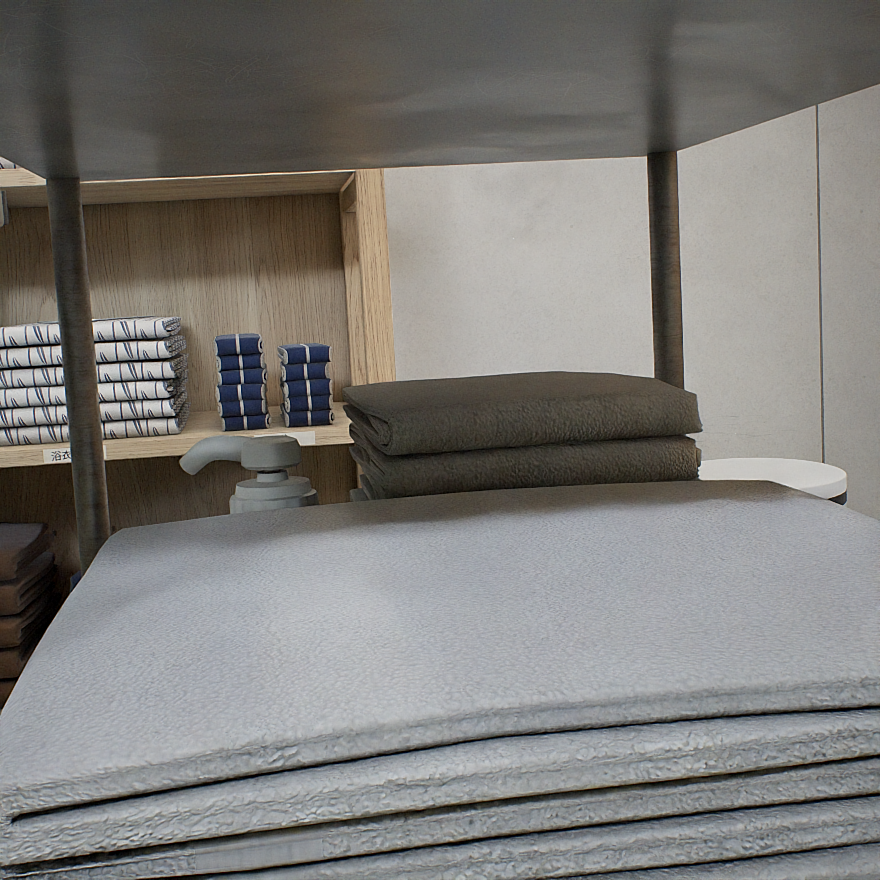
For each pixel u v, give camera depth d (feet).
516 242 7.463
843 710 1.090
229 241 7.226
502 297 7.489
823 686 1.078
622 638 1.161
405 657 1.128
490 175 7.400
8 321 7.123
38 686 1.116
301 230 7.270
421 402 2.228
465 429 2.139
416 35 1.395
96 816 0.971
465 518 1.740
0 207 2.878
